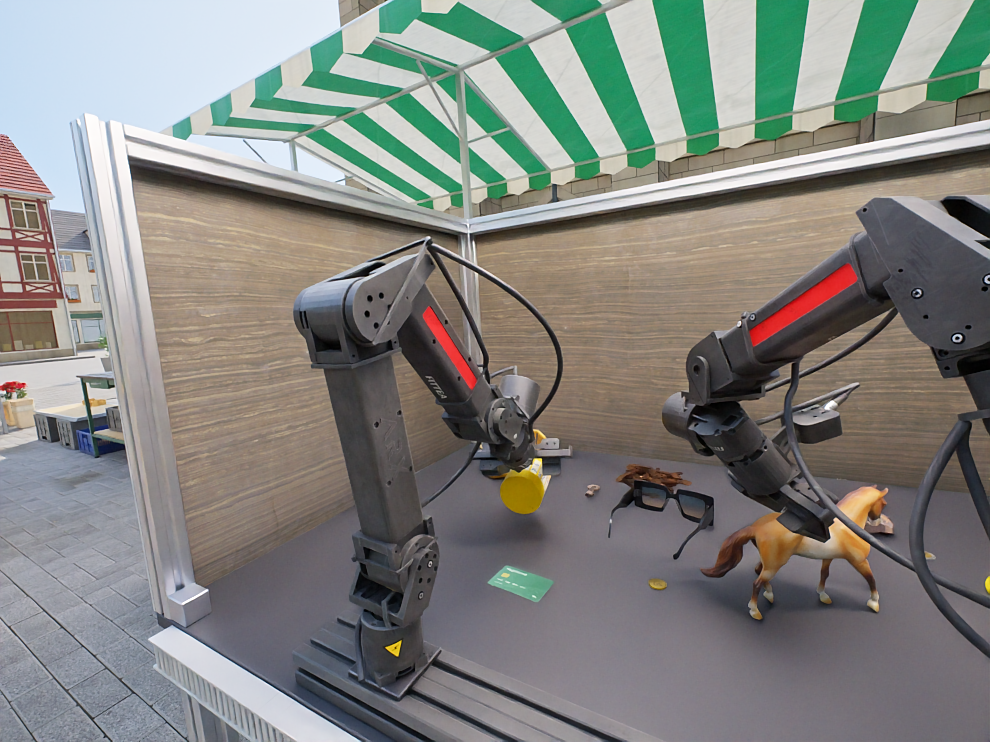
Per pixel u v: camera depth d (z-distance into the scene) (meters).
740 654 0.503
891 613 0.552
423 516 0.470
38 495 3.294
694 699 0.450
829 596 0.590
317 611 0.624
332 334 0.385
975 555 0.659
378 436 0.407
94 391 9.332
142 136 0.588
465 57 2.057
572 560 0.711
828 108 2.297
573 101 2.363
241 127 2.459
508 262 1.277
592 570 0.680
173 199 0.656
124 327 0.574
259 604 0.648
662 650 0.516
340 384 0.402
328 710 0.464
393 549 0.424
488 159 3.002
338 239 0.924
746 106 2.332
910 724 0.411
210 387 0.706
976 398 0.270
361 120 2.616
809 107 2.320
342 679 0.454
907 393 0.878
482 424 0.543
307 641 0.566
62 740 1.274
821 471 0.969
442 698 0.423
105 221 0.555
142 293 0.590
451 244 1.279
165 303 0.649
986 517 0.264
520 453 0.637
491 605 0.614
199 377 0.691
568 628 0.561
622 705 0.448
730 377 0.468
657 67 2.076
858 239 0.331
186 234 0.672
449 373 0.493
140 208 0.621
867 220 0.308
